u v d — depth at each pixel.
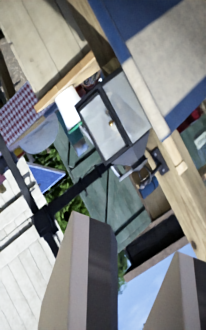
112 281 0.149
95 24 2.389
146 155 2.426
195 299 0.152
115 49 2.296
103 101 2.281
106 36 2.304
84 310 0.140
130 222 11.771
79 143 4.984
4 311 7.772
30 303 7.846
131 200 11.878
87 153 11.728
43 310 0.166
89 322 0.138
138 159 2.335
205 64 2.460
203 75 2.443
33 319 7.834
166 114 2.329
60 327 0.142
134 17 2.361
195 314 0.149
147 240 12.155
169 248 11.754
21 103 4.670
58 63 2.699
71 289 0.143
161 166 2.396
